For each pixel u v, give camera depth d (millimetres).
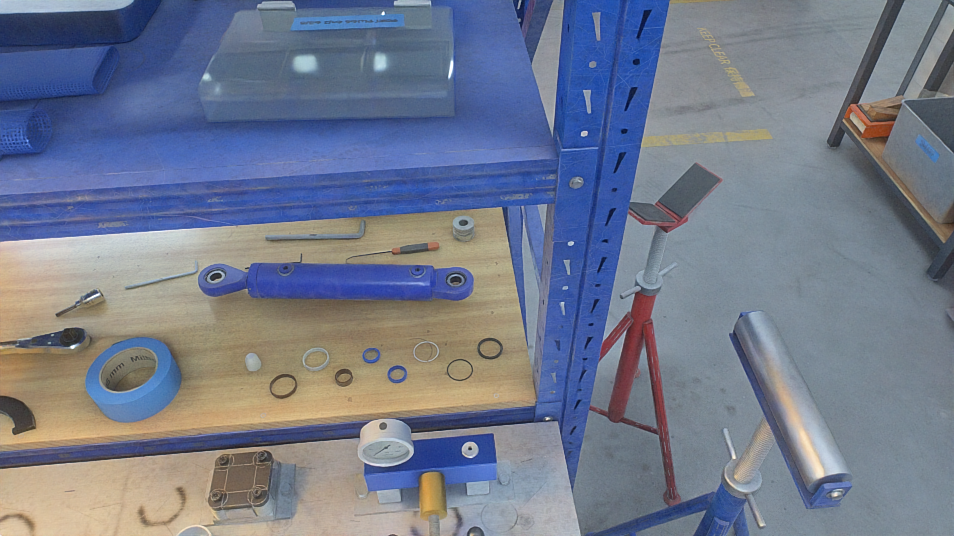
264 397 1012
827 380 2113
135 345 1022
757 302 2339
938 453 1936
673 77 3370
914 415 2023
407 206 716
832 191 2746
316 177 678
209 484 953
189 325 1110
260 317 1120
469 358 1057
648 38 603
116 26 847
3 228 692
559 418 1038
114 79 806
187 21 908
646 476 1898
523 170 697
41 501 944
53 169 686
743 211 2668
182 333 1099
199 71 817
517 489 948
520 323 1105
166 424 982
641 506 1838
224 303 1143
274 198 692
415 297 1110
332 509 931
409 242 1240
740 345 1047
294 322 1112
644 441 1974
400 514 925
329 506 934
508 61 824
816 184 2778
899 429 1991
